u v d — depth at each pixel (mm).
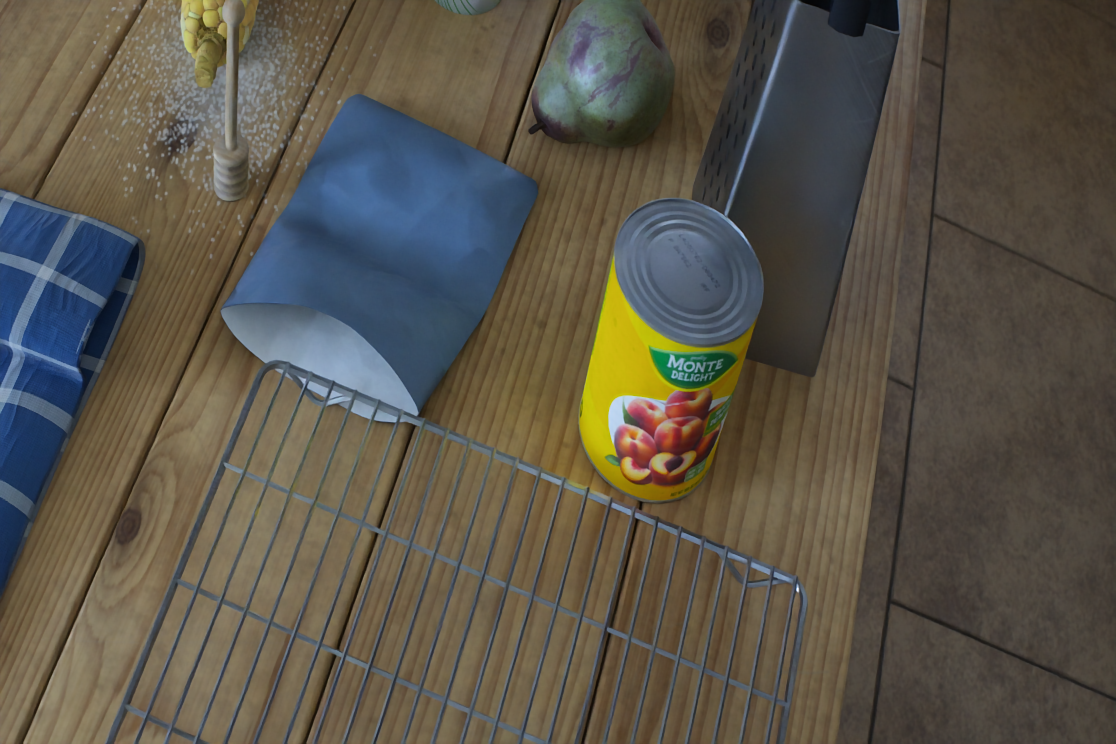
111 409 776
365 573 742
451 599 738
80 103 882
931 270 2060
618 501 749
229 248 834
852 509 783
